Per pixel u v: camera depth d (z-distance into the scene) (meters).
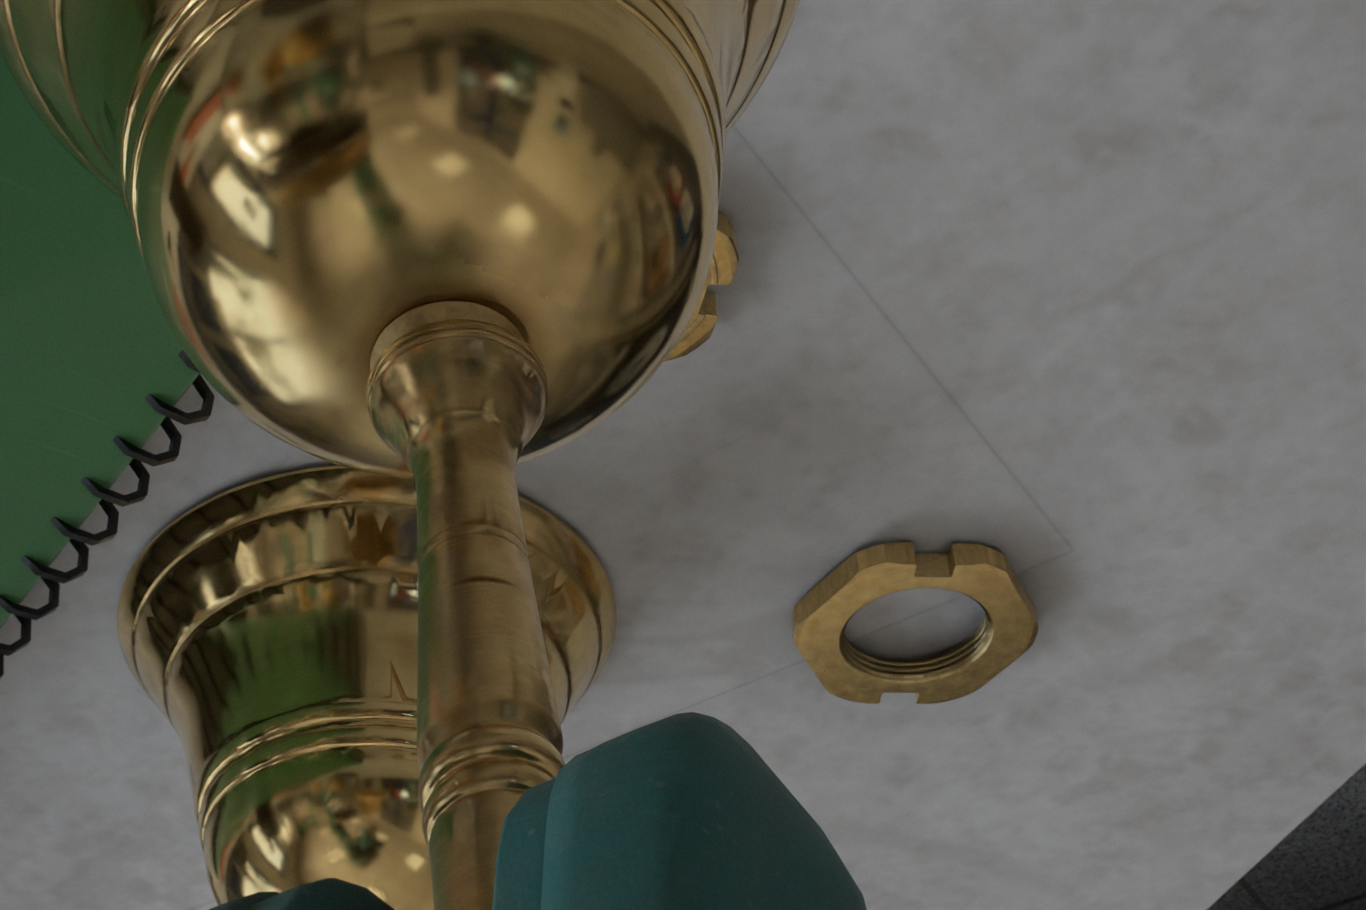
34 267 0.302
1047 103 0.310
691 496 0.356
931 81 0.307
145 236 0.189
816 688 0.389
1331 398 0.350
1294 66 0.309
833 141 0.312
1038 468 0.357
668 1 0.192
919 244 0.325
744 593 0.372
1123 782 0.411
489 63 0.178
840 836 0.417
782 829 0.134
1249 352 0.343
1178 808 0.417
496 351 0.177
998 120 0.312
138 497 0.333
